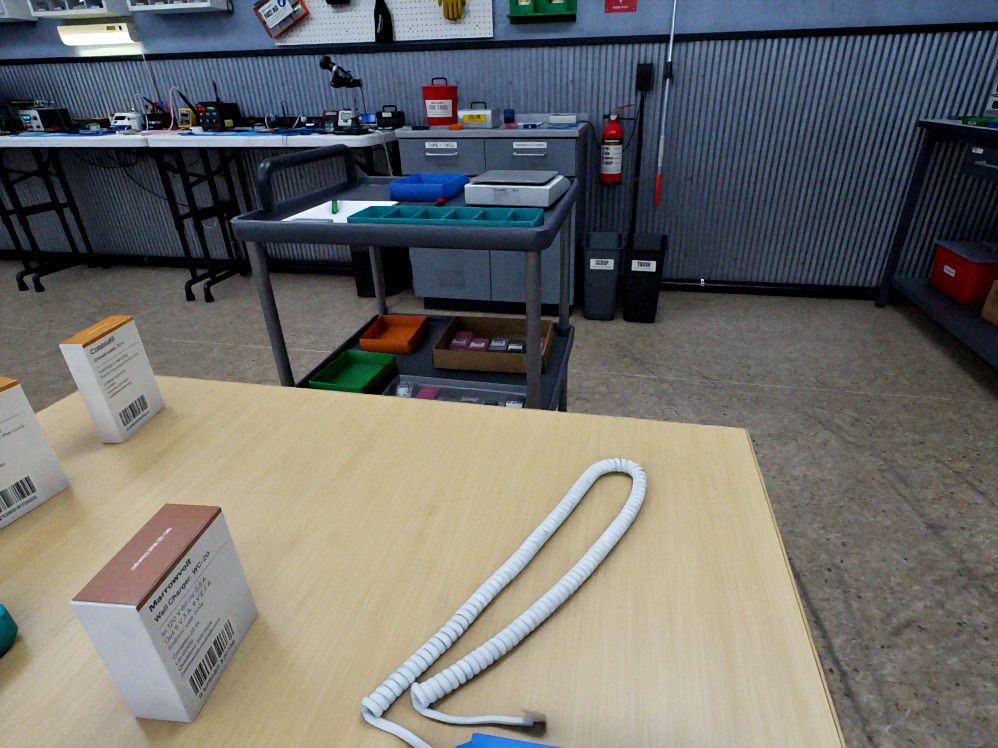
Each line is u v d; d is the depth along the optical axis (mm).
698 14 2522
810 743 283
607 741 286
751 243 2913
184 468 501
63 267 3430
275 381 2227
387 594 372
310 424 563
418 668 314
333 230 864
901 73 2459
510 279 2692
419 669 315
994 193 2592
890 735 982
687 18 2537
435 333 1404
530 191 1011
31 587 383
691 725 292
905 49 2413
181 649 287
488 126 2480
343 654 333
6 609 341
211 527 309
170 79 3139
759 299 2957
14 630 342
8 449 432
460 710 302
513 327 1365
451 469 492
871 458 1700
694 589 370
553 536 417
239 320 2830
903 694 1047
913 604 1226
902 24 2392
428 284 2794
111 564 278
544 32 2678
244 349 2510
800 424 1875
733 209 2855
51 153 3143
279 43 2931
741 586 372
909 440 1780
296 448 526
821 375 2183
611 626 346
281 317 2856
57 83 3288
